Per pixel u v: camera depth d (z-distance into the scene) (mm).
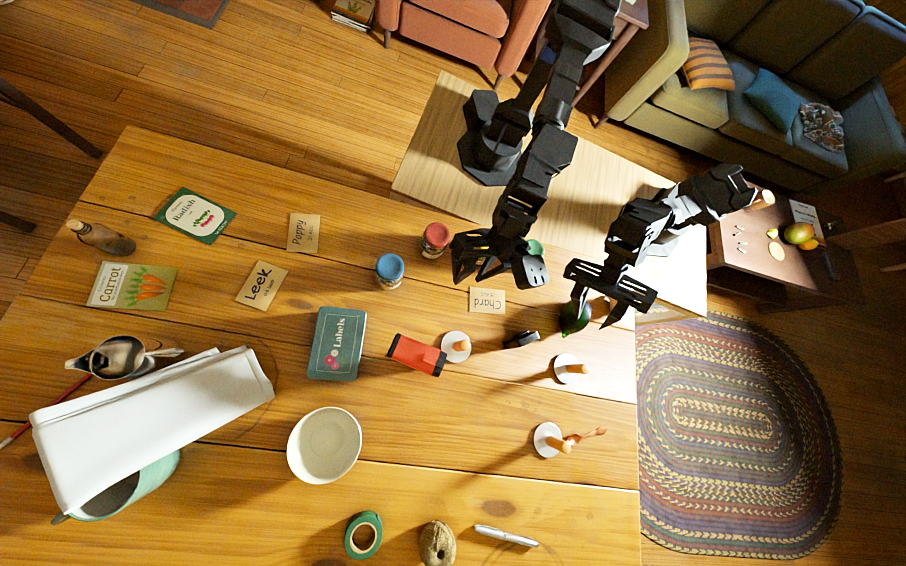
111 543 443
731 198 574
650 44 1601
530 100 675
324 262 629
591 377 718
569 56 444
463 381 637
